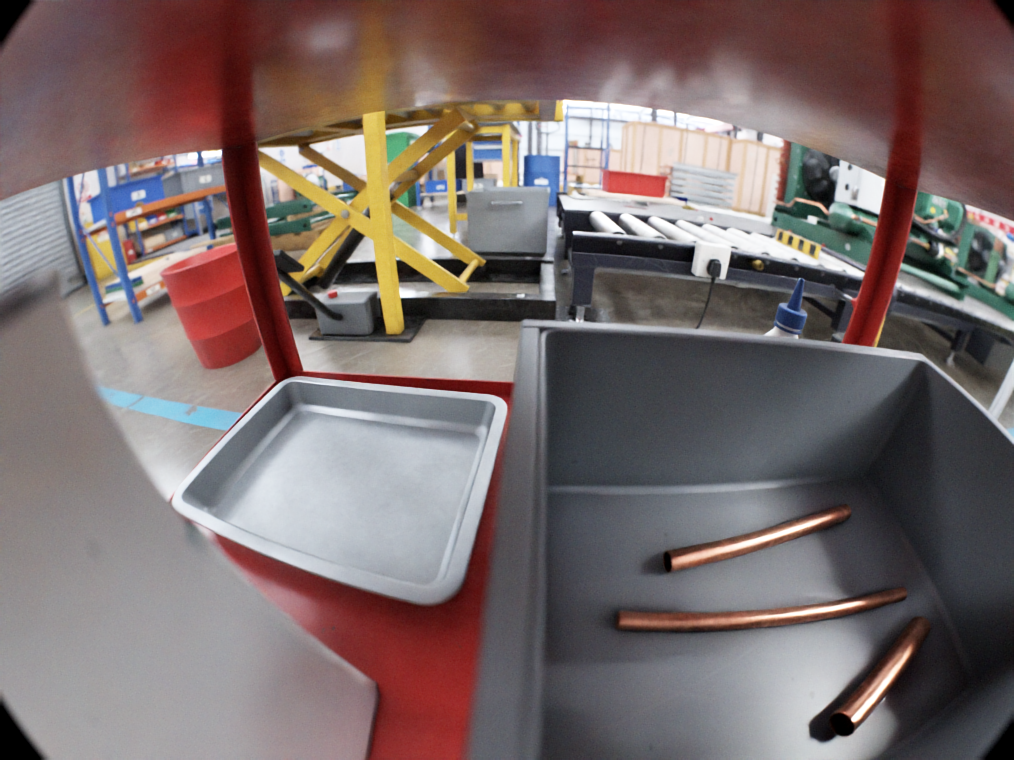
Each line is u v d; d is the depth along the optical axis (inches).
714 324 40.87
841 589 7.01
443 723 5.55
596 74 6.58
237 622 2.72
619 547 9.61
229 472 11.03
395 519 10.48
